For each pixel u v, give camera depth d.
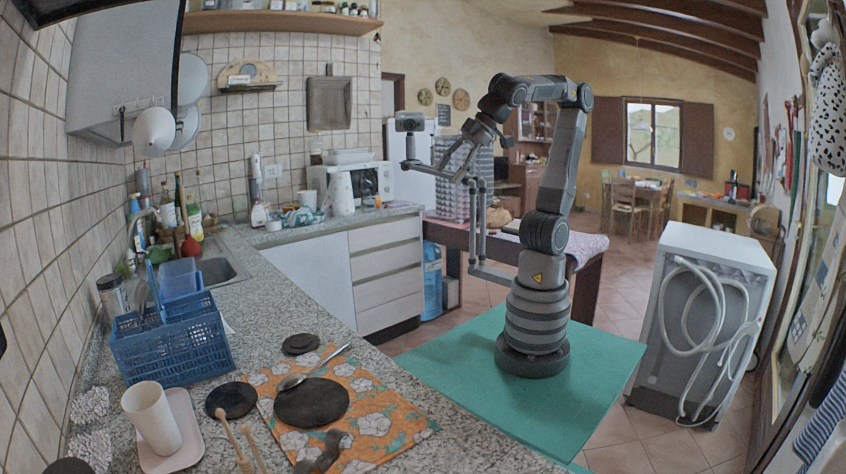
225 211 1.893
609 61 5.351
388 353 2.172
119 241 1.102
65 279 0.437
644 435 1.304
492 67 5.075
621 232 4.956
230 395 0.482
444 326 2.498
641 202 5.645
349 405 0.497
